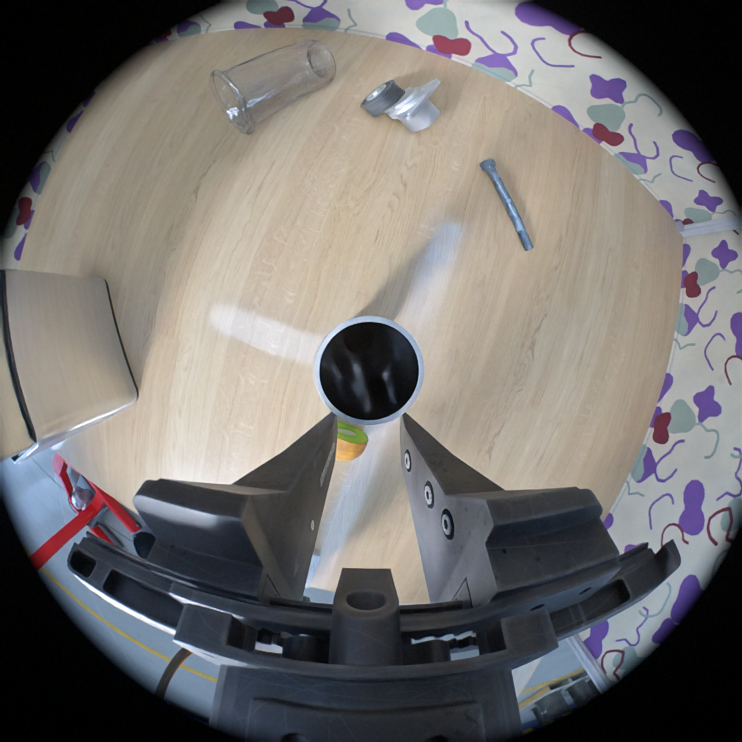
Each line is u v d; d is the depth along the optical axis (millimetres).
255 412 360
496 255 354
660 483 345
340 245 339
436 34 247
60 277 211
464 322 363
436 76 305
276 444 368
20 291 141
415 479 96
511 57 245
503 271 358
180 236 319
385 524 396
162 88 262
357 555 402
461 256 351
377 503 390
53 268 292
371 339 358
